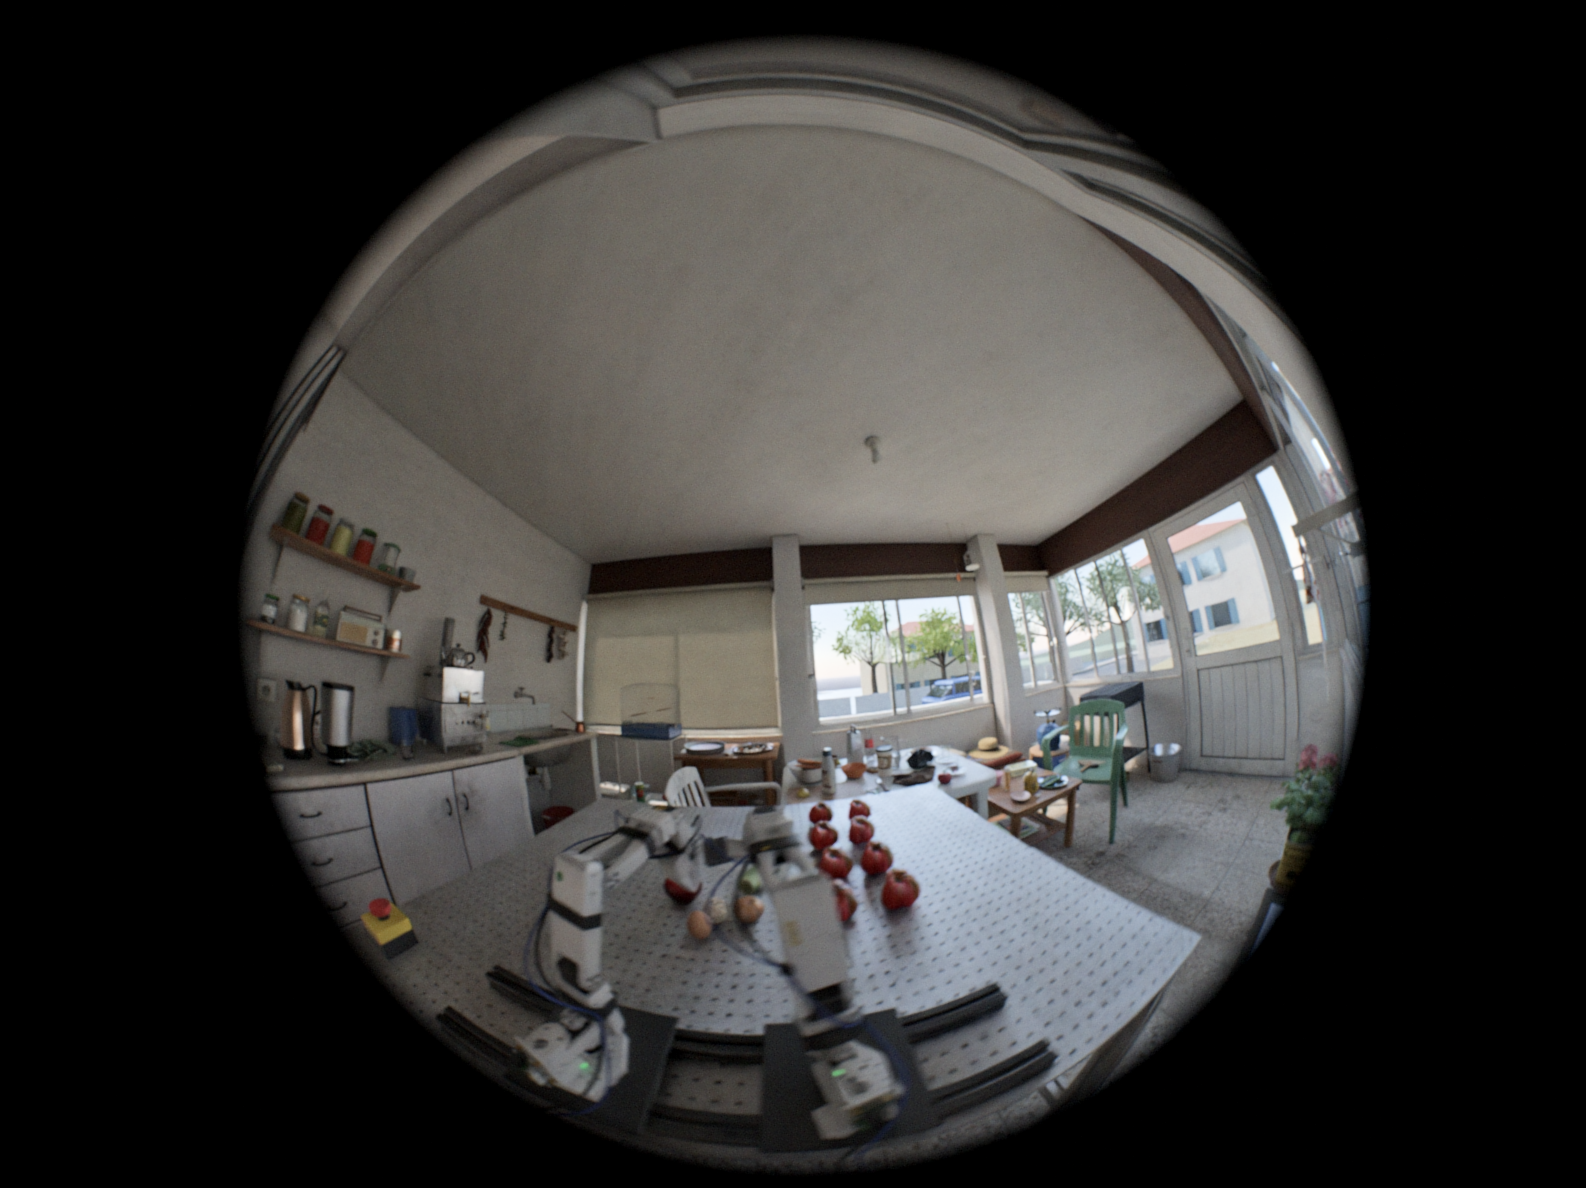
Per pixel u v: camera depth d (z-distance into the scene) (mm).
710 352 862
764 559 2626
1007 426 1231
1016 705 2157
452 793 562
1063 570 2464
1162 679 1286
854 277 610
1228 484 639
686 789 1274
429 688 699
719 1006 167
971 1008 117
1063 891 259
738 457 1492
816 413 1233
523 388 735
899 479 1766
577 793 1575
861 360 948
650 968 212
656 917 332
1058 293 487
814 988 124
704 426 1239
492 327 434
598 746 2129
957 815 670
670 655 2342
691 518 2047
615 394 944
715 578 2564
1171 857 452
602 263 425
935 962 220
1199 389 493
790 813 846
